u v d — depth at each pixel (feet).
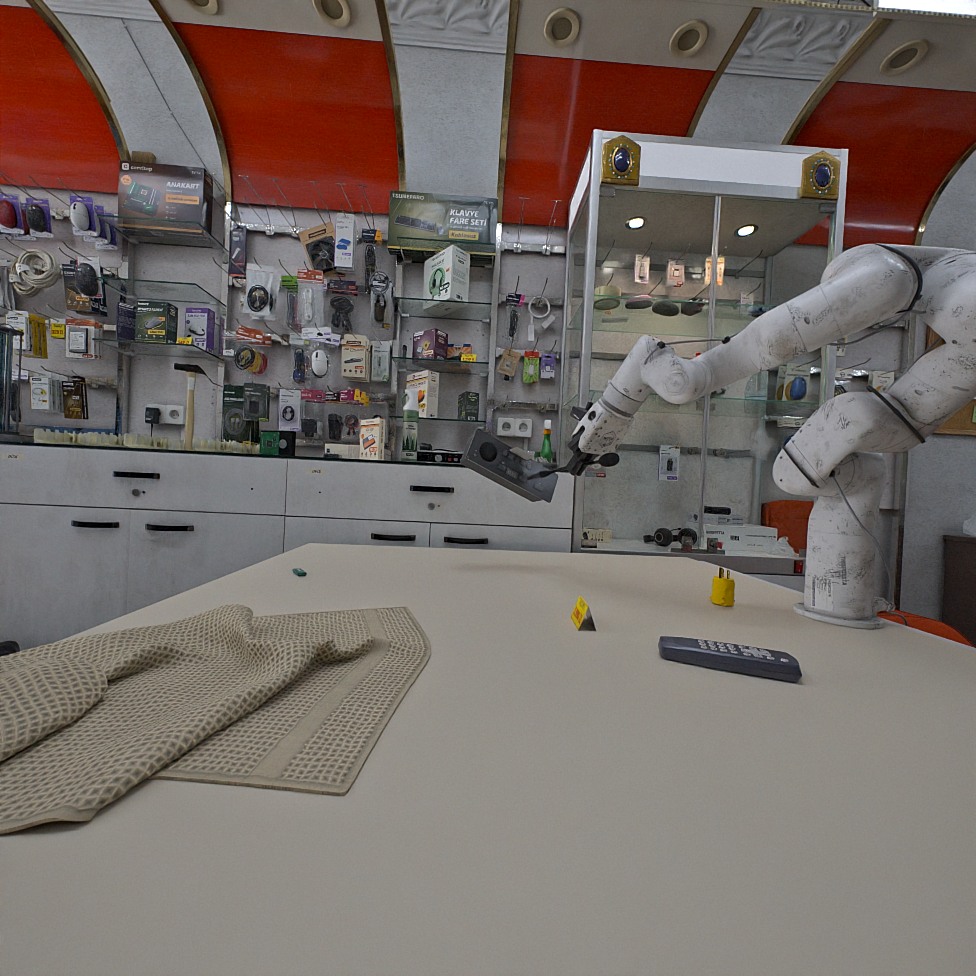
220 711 1.100
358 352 5.665
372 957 0.605
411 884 0.715
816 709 1.382
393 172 5.914
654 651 1.815
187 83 6.038
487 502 4.765
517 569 3.456
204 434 6.027
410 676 1.454
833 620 2.343
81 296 5.579
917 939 0.669
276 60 5.032
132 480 4.621
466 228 5.832
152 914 0.649
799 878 0.764
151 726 1.054
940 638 2.226
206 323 5.732
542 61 4.916
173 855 0.749
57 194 5.920
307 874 0.725
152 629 1.606
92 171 5.849
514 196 6.051
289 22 4.625
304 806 0.872
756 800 0.954
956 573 6.332
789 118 6.383
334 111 5.481
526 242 6.180
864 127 5.498
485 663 1.609
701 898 0.716
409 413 4.945
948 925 0.694
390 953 0.611
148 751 0.944
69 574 4.605
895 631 2.276
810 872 0.777
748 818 0.899
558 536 4.800
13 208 5.505
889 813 0.936
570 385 6.030
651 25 4.479
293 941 0.621
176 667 1.438
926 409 2.014
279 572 2.946
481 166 6.210
